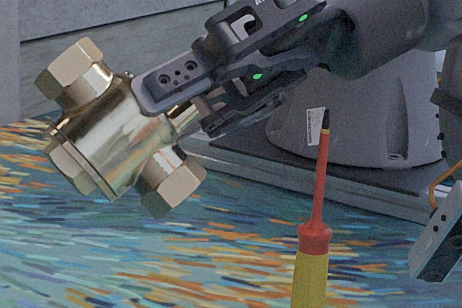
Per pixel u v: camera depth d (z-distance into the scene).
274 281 0.988
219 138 1.278
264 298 0.950
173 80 0.505
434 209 0.718
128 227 1.095
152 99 0.507
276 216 1.156
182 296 0.942
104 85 0.520
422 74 1.217
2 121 1.520
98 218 1.114
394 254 1.072
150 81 0.504
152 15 1.908
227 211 1.161
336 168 1.193
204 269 1.004
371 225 1.149
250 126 1.340
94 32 1.767
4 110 1.518
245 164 1.277
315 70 1.220
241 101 0.571
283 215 1.161
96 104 0.514
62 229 1.077
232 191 1.227
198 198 1.196
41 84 0.524
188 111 0.540
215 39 0.500
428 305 0.959
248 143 1.266
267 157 1.222
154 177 0.524
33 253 1.013
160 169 0.523
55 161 0.516
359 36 0.542
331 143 1.204
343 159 1.199
